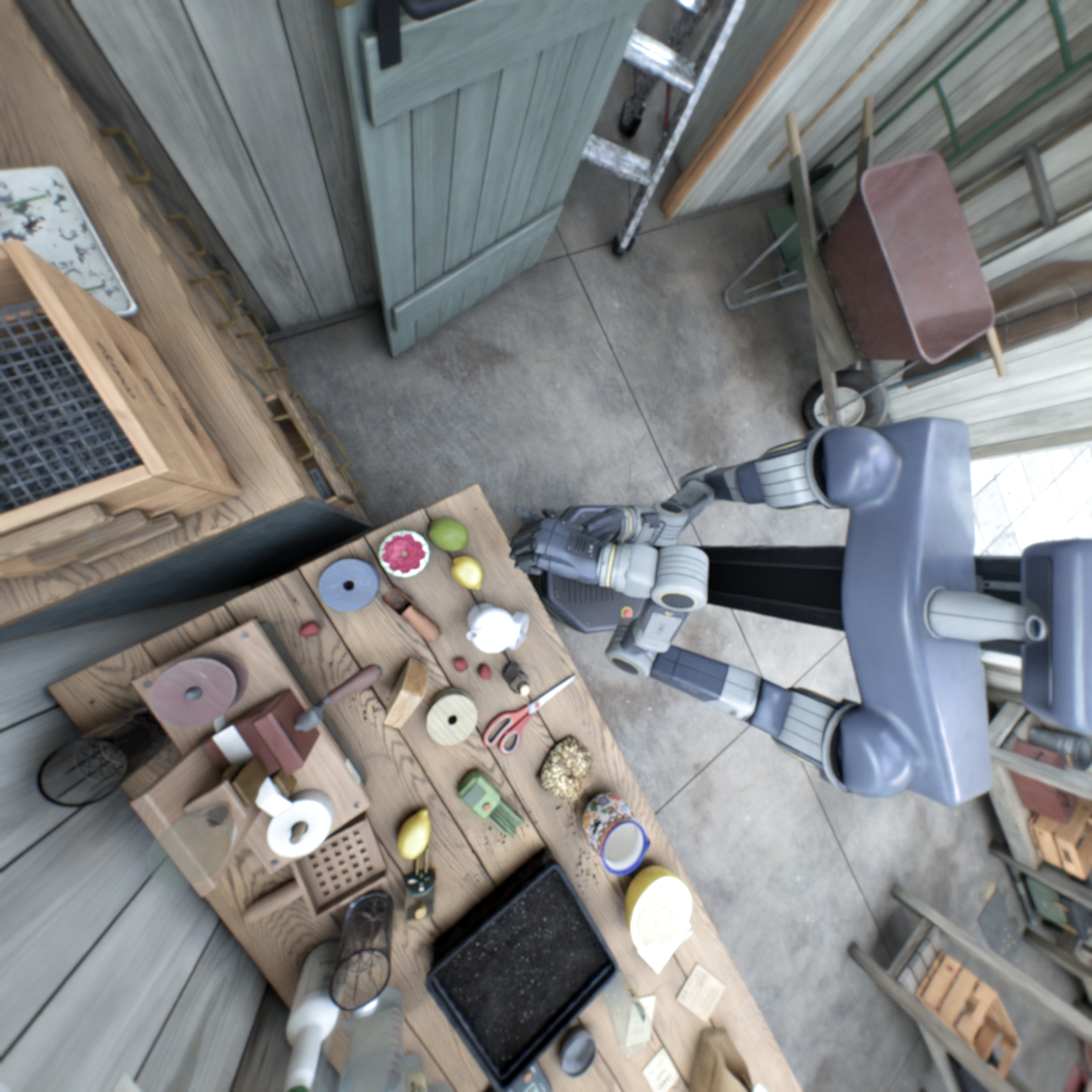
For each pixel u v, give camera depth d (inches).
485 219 41.94
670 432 70.10
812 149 72.49
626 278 68.05
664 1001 30.82
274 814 19.02
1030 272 61.60
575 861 28.69
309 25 24.77
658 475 68.91
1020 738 90.88
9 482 13.74
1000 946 99.09
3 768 16.96
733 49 57.90
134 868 19.63
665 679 25.97
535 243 55.66
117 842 19.54
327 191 35.83
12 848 15.89
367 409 53.17
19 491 13.79
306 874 22.65
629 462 66.98
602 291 66.33
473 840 26.26
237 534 20.35
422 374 55.80
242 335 28.16
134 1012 16.72
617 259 67.56
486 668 26.17
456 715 24.78
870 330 58.57
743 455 75.77
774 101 54.03
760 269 79.01
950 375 79.11
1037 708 13.67
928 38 57.34
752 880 72.94
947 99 63.51
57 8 19.79
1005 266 66.67
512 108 31.66
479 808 24.91
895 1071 84.45
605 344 66.17
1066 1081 107.76
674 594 16.93
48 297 11.51
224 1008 20.08
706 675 24.80
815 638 80.72
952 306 62.27
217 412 17.72
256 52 24.77
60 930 15.93
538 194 45.34
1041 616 13.55
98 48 21.94
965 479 19.57
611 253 67.19
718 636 72.20
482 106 29.39
